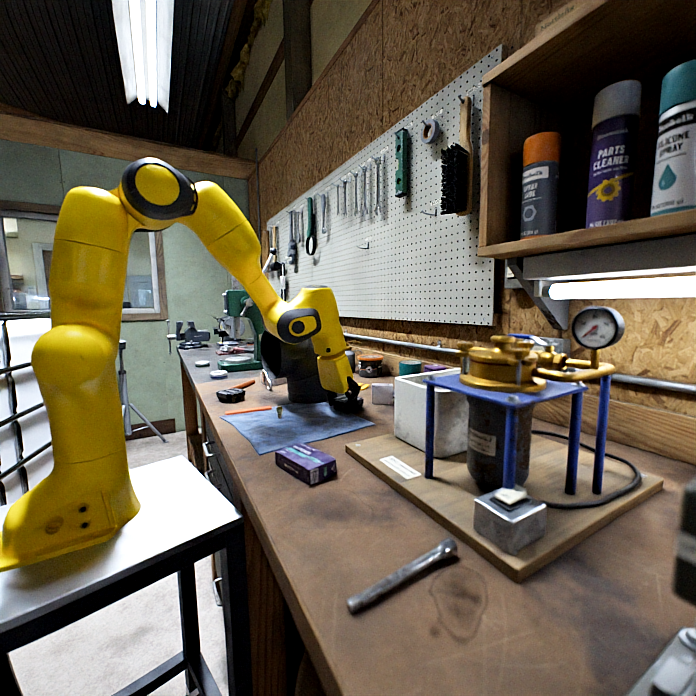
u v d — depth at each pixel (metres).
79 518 0.607
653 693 0.212
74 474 0.609
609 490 0.524
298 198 2.218
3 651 0.454
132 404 2.883
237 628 0.694
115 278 0.628
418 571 0.383
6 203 2.571
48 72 4.879
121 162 2.899
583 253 0.595
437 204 1.153
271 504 0.530
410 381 0.706
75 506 0.603
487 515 0.416
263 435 0.810
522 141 0.722
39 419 1.693
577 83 0.669
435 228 1.169
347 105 1.668
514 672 0.284
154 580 0.581
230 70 4.016
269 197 2.843
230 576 0.674
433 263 1.190
